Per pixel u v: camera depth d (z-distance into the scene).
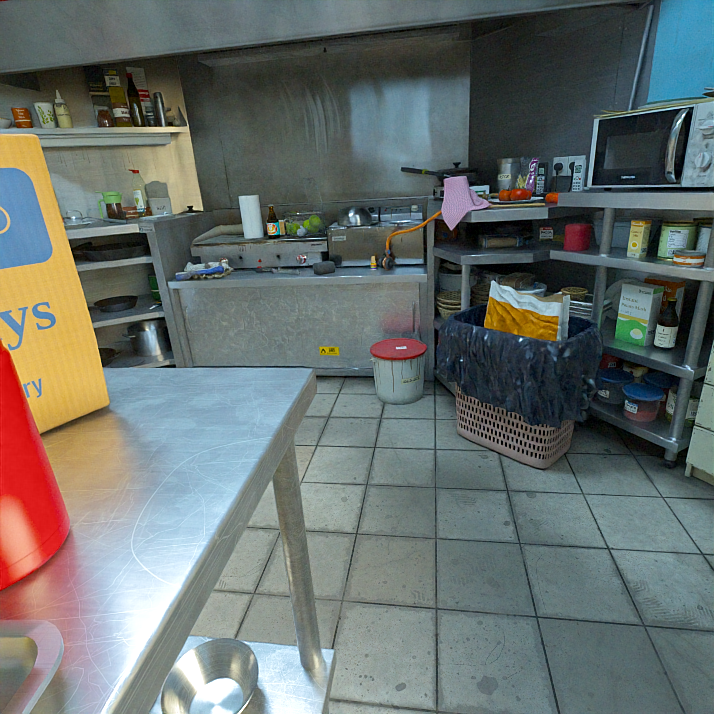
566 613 1.170
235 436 0.400
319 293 2.457
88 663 0.215
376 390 2.345
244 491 0.334
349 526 1.507
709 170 1.405
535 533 1.430
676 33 1.681
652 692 0.986
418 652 1.099
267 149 2.878
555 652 1.079
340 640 1.139
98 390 0.451
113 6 1.830
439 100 2.644
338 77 2.676
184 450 0.384
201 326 2.653
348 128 2.767
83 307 0.425
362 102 2.705
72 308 0.419
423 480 1.708
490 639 1.118
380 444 1.953
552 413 1.562
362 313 2.463
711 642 1.078
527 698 0.989
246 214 2.714
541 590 1.238
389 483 1.704
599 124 1.670
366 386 2.497
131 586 0.256
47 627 0.214
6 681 0.206
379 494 1.649
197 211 2.912
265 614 1.220
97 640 0.226
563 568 1.300
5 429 0.246
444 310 2.309
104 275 2.918
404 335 2.474
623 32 1.837
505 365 1.621
